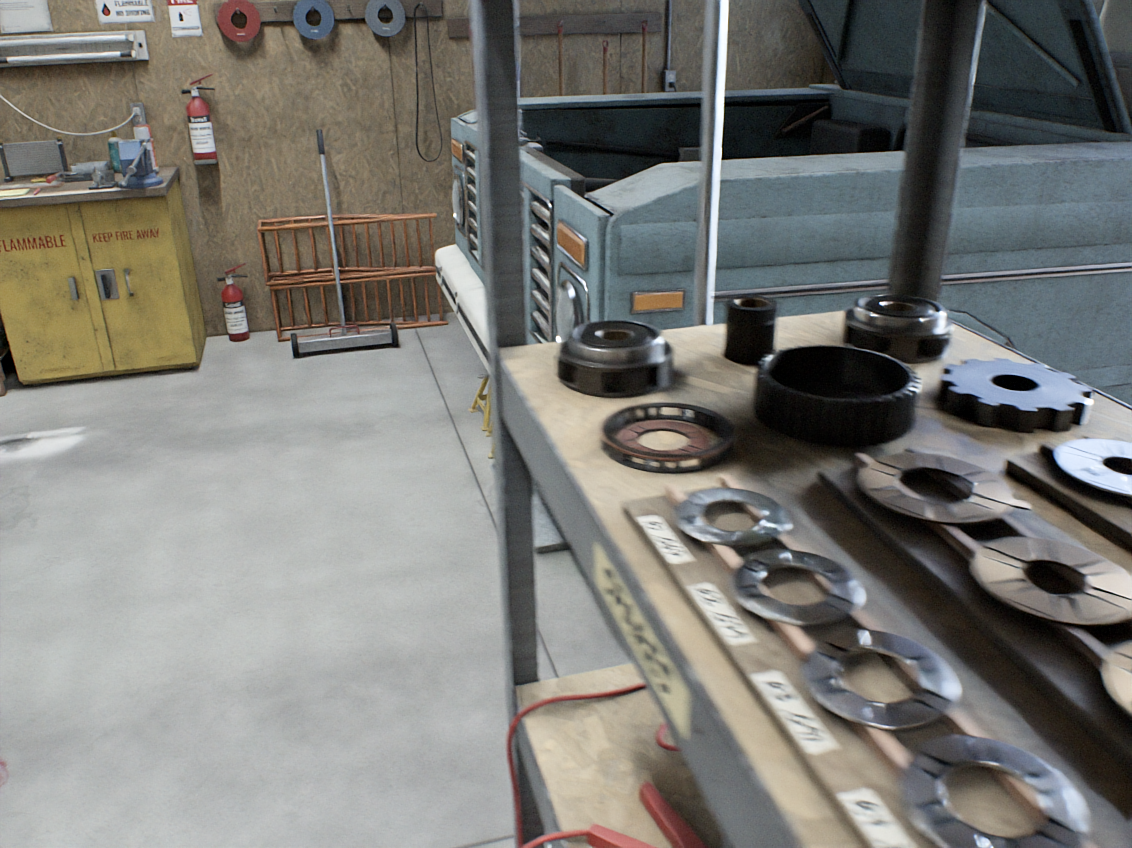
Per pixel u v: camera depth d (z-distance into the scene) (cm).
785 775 38.0
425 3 451.3
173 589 277.3
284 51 445.3
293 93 454.0
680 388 76.2
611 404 73.4
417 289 510.7
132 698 233.1
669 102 354.7
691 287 197.7
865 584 48.8
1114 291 229.2
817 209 198.1
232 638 255.3
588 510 58.6
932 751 36.5
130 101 436.2
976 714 39.7
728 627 45.7
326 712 227.8
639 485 61.1
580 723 97.0
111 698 233.2
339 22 446.6
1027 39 249.1
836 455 64.6
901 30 303.0
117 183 412.0
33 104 425.7
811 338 86.7
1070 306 227.4
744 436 67.6
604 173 358.7
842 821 35.5
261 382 430.0
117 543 301.9
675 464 62.3
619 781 89.6
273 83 449.8
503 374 81.5
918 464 59.2
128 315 424.2
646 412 70.2
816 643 43.0
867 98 349.9
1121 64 375.1
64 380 432.0
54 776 209.0
